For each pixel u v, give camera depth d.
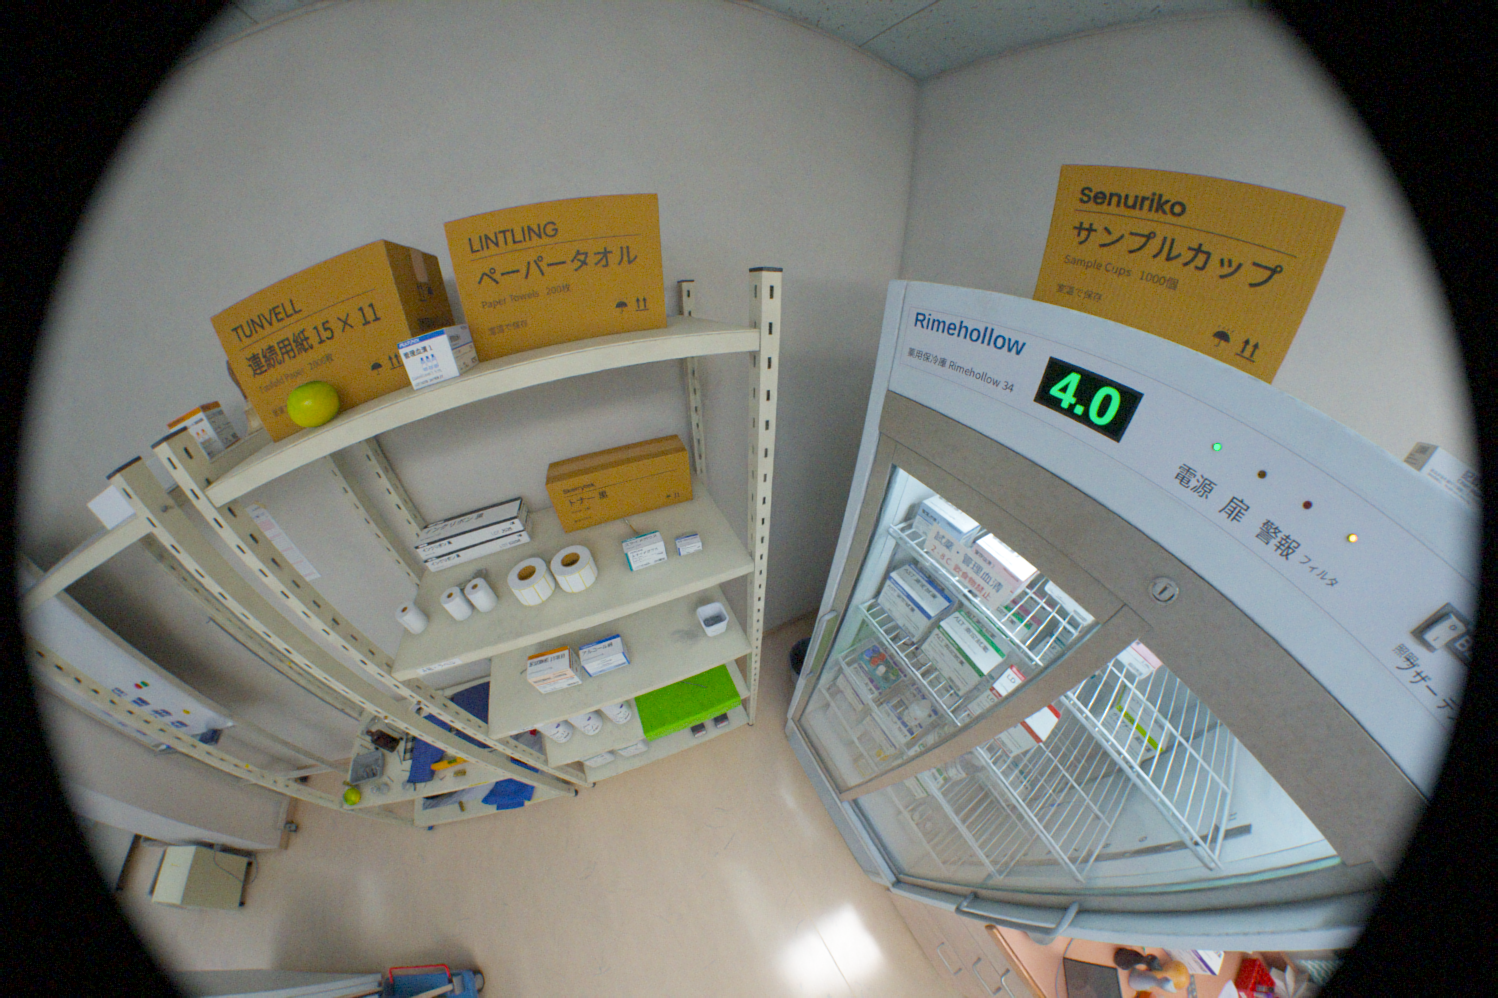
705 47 0.334
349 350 0.244
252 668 0.494
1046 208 0.429
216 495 0.141
